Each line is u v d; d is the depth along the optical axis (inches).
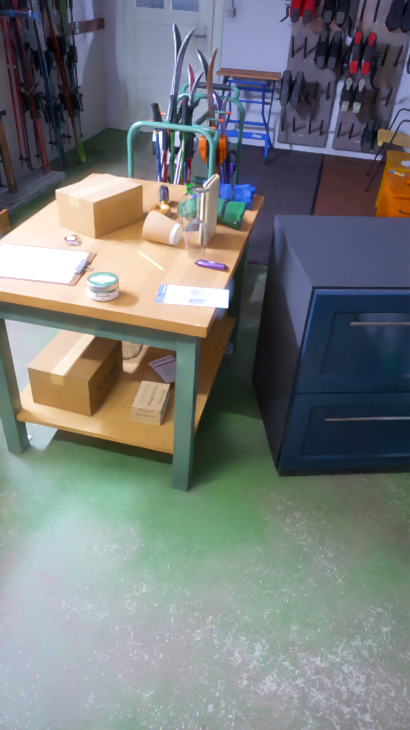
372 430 74.52
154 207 80.03
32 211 157.07
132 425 75.88
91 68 215.25
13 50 157.59
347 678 57.22
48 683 55.21
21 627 59.65
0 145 153.64
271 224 158.78
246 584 65.34
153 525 71.47
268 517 73.55
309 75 208.54
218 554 68.47
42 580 64.29
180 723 52.95
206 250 71.83
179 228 71.52
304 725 53.41
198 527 71.61
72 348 78.67
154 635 59.76
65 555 67.15
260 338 89.81
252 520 73.00
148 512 73.12
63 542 68.63
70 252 68.69
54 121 178.79
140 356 89.31
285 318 73.39
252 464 81.29
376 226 77.23
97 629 59.94
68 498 74.27
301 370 66.37
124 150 213.34
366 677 57.41
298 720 53.74
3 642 58.25
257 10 202.20
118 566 66.33
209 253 71.13
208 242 73.10
